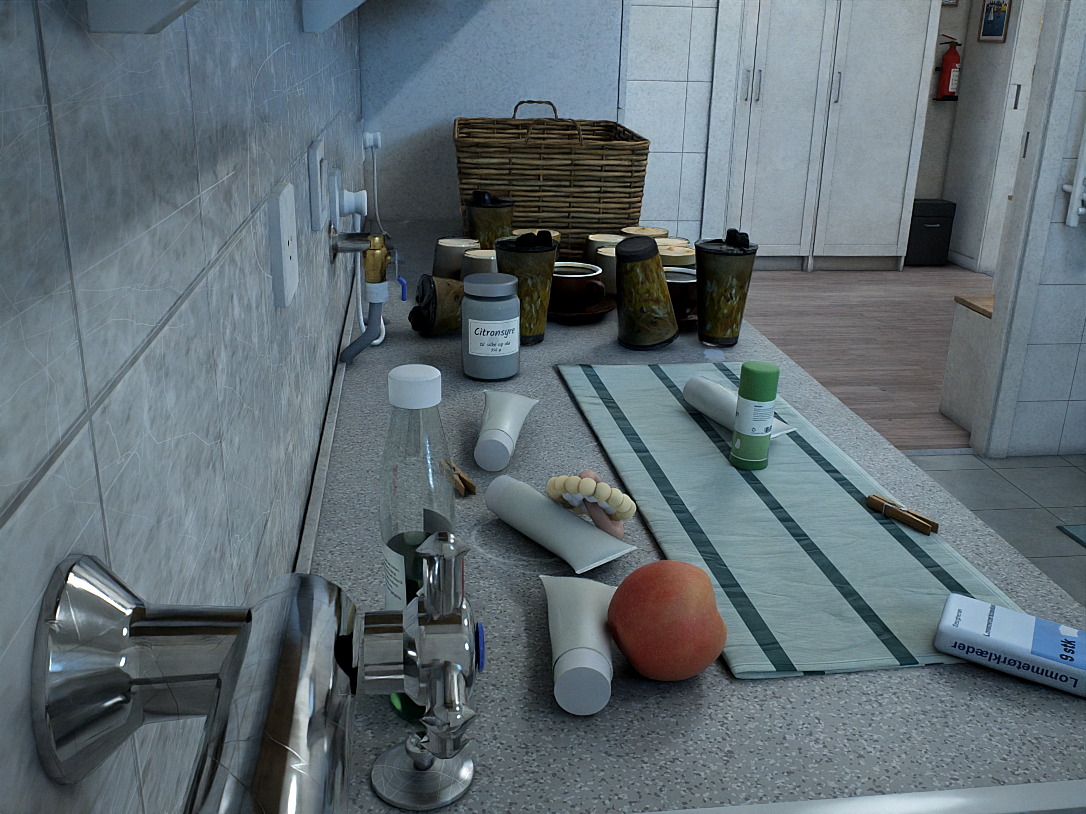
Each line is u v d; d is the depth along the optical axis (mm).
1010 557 883
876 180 6107
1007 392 3405
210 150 515
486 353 1278
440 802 579
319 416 1097
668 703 677
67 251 296
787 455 1081
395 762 604
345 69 1698
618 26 2300
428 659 289
